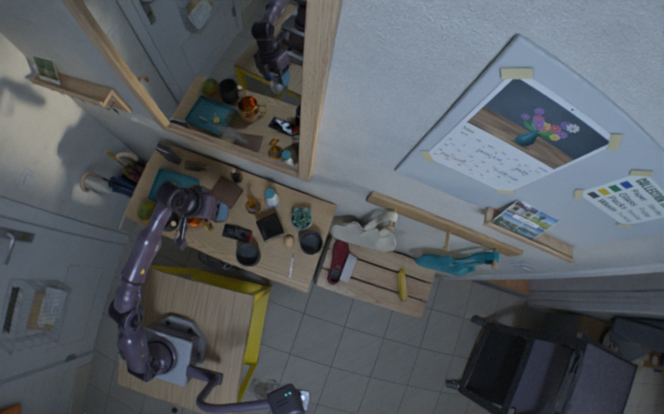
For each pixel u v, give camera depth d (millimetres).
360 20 328
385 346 1954
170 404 1637
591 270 842
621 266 713
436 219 900
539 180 487
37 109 814
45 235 1047
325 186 1016
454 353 2005
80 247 1343
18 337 906
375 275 1608
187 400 957
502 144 437
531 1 217
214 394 982
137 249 519
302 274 1070
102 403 1532
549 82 287
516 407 1321
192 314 1043
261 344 1843
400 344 1971
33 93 765
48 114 882
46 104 853
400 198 881
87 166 1245
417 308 1598
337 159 768
